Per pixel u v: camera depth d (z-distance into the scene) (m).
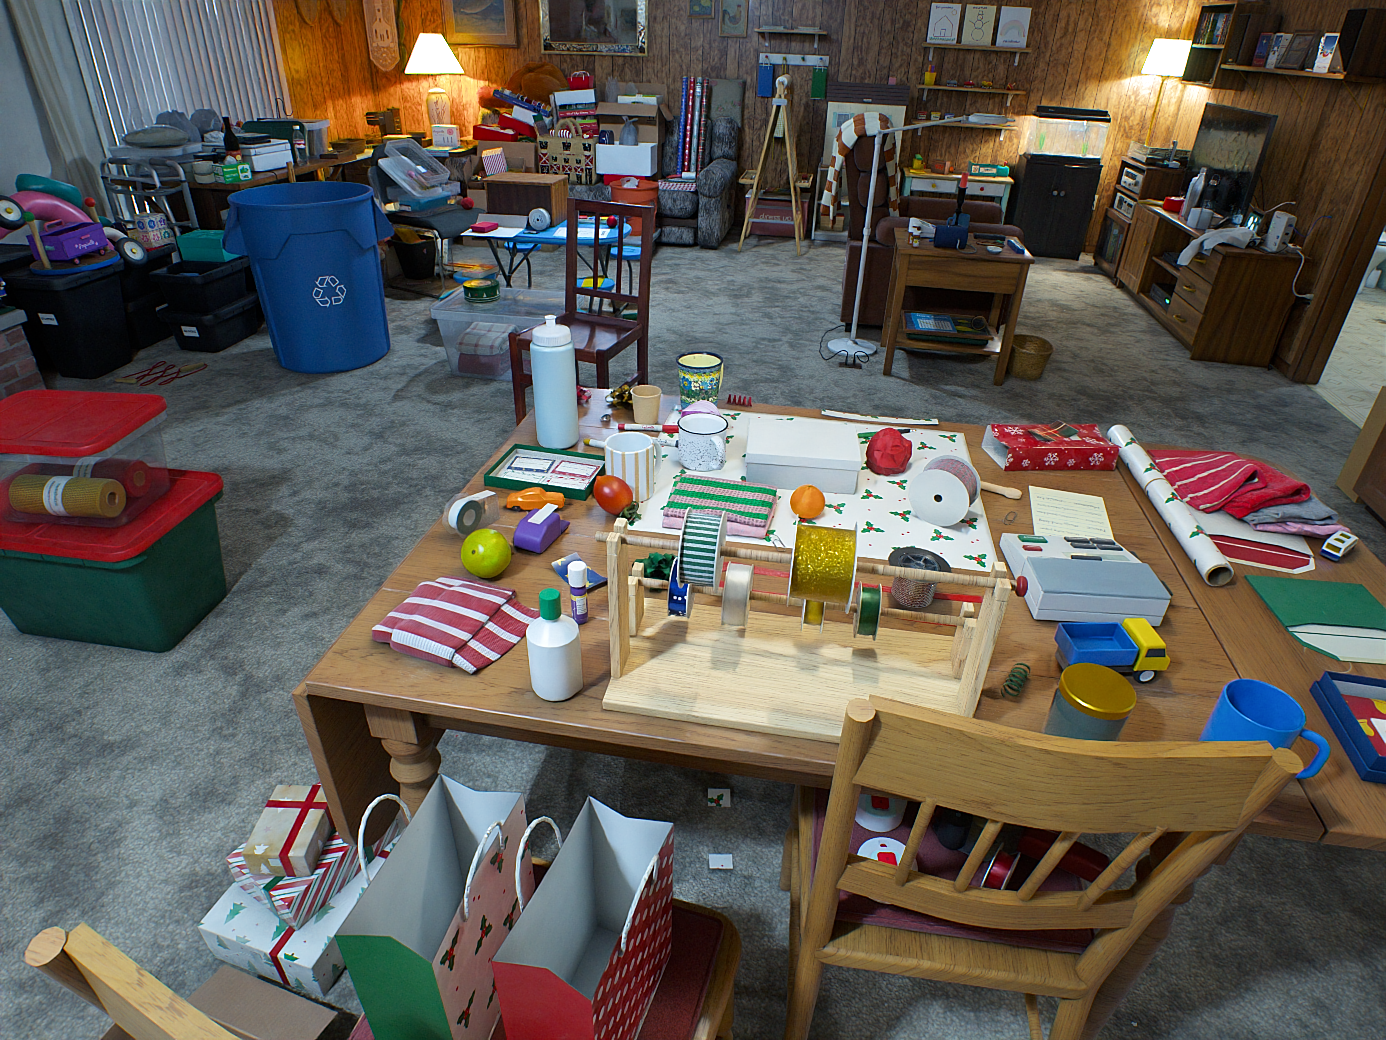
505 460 1.443
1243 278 4.079
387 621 1.026
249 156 4.309
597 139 5.971
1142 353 4.395
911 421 1.660
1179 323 4.482
